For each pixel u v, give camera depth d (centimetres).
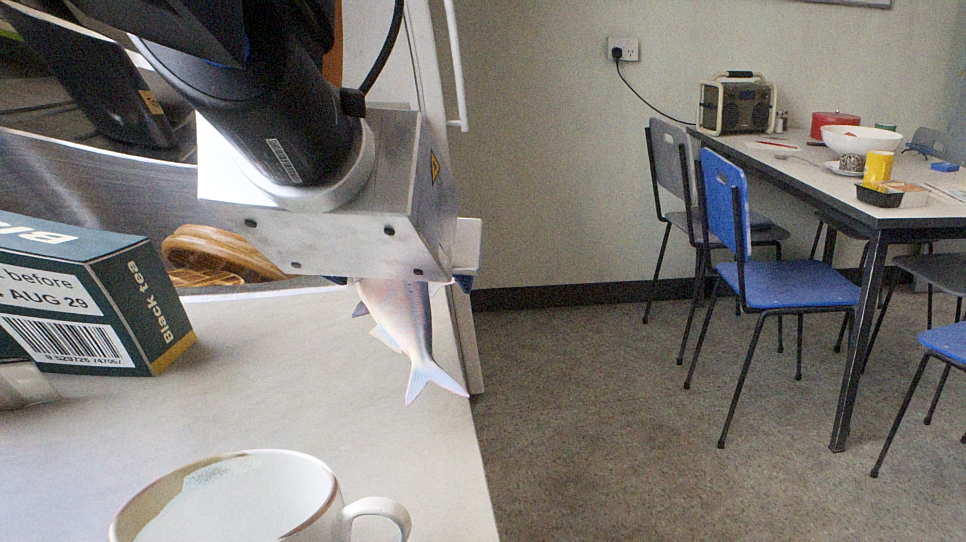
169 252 87.3
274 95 29.5
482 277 293.1
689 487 204.3
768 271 224.5
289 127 30.9
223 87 29.3
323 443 42.7
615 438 224.1
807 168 223.4
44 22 98.7
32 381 43.7
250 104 29.4
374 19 165.3
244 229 38.4
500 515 187.4
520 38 246.5
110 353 47.0
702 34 266.4
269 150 31.6
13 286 44.4
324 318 58.2
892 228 184.4
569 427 227.6
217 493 31.1
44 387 44.1
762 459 219.6
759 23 270.9
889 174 201.7
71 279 44.2
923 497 207.7
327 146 33.2
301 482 32.0
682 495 200.7
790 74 286.9
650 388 254.3
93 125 105.0
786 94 291.4
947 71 308.8
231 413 45.0
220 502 31.3
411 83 174.7
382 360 52.4
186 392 46.9
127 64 102.8
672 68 270.3
